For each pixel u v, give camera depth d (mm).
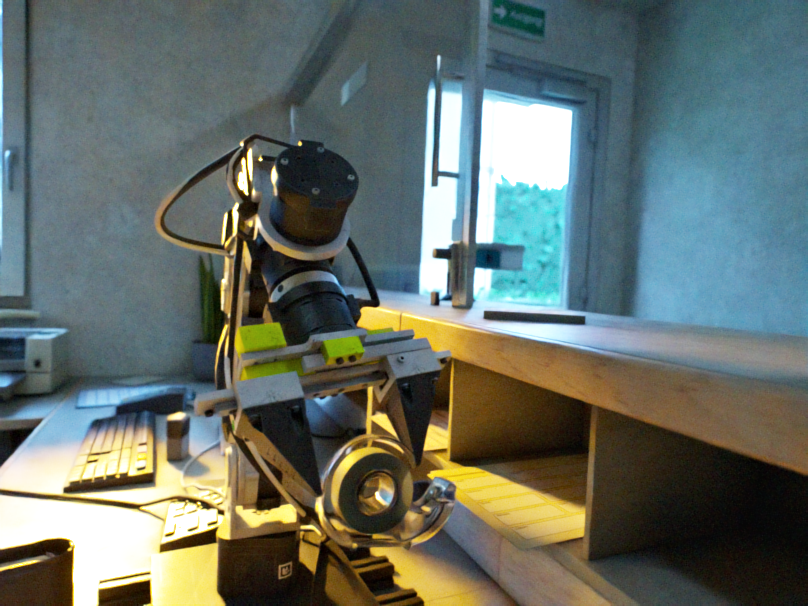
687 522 411
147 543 768
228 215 638
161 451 1153
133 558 727
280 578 580
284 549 580
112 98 1860
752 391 239
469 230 729
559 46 2584
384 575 677
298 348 386
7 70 1817
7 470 1012
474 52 724
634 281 2761
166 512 868
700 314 2407
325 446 1234
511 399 592
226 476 579
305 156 391
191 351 2016
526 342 395
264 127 2067
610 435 374
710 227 2370
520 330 450
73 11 1799
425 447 600
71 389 1682
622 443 379
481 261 2504
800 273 2022
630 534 388
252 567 577
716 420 254
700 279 2411
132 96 1884
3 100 1818
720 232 2326
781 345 419
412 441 394
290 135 2082
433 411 758
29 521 818
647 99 2706
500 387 586
